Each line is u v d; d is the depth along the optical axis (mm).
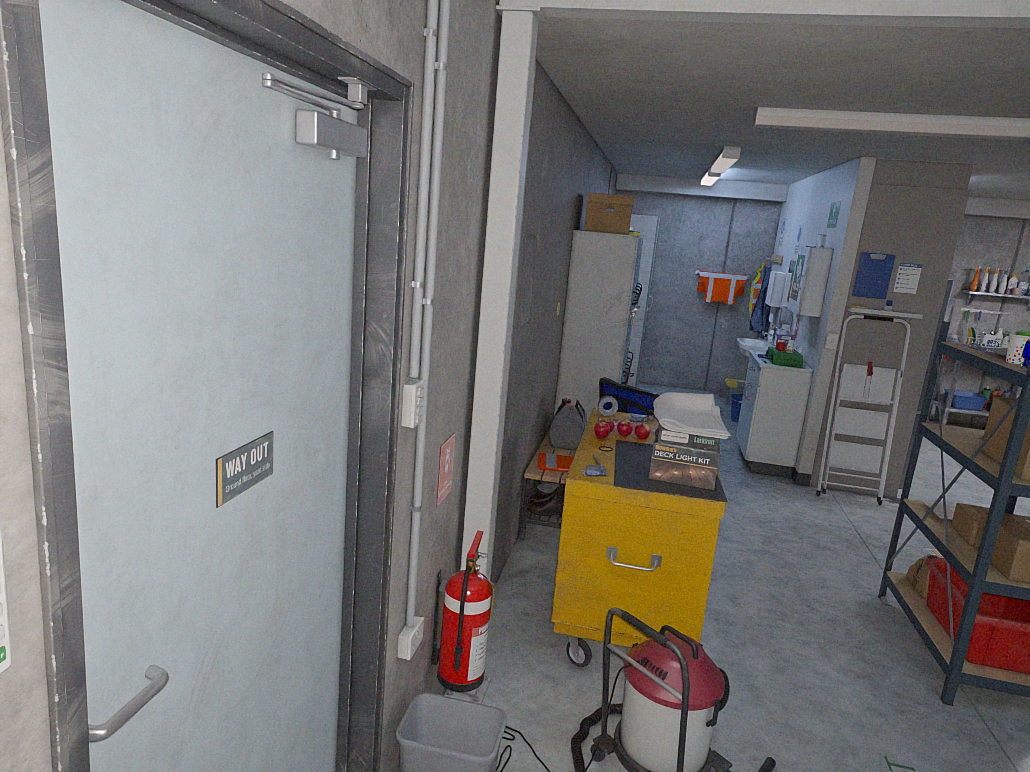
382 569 1791
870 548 4434
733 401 7178
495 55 2230
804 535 4536
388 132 1545
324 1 1156
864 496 5361
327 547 1691
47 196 684
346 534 1774
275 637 1491
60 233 829
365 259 1605
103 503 952
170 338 1038
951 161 4814
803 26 2119
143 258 964
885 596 3836
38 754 778
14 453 693
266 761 1532
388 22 1409
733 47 2407
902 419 5246
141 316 974
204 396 1136
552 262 4021
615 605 2758
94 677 983
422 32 1591
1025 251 7546
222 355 1169
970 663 2997
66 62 810
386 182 1570
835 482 5444
